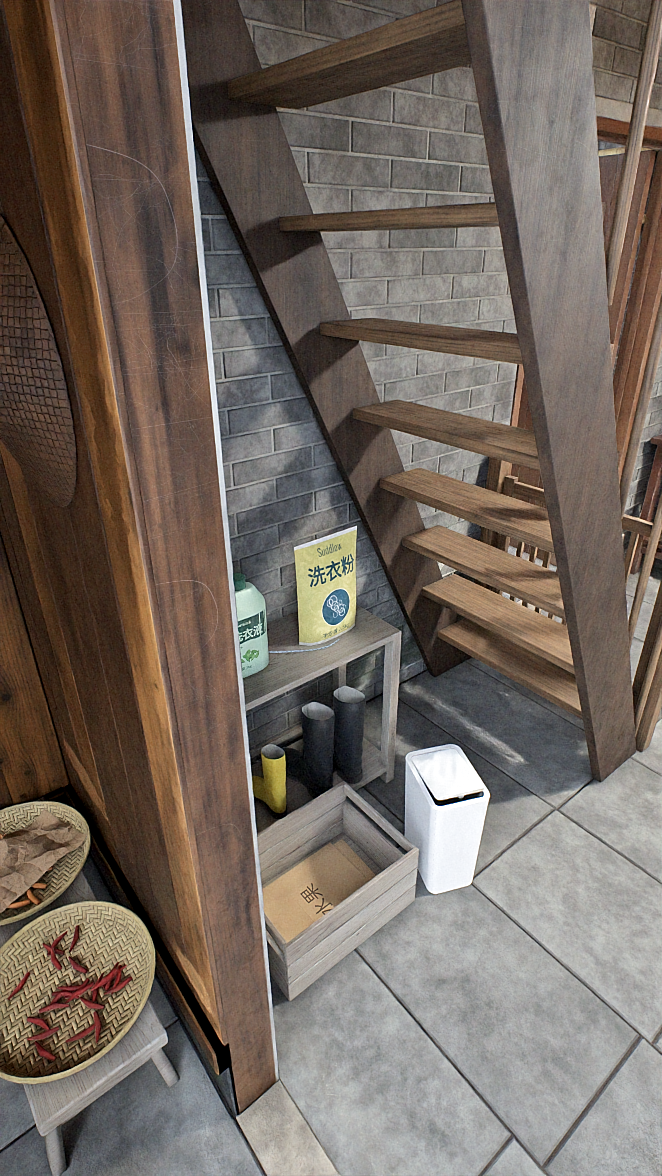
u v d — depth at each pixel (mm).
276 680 1718
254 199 1476
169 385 669
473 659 2867
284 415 1830
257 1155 1307
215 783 939
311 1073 1438
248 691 1677
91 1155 1311
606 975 1625
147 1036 1200
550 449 1229
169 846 1070
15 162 661
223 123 1372
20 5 539
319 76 1178
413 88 1701
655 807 2108
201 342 674
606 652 1791
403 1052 1474
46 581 1204
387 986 1610
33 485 1053
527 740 2396
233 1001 1190
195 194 615
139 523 708
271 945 1553
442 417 1777
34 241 688
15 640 1575
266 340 1709
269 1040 1333
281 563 2032
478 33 799
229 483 1798
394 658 1963
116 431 669
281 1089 1407
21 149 636
